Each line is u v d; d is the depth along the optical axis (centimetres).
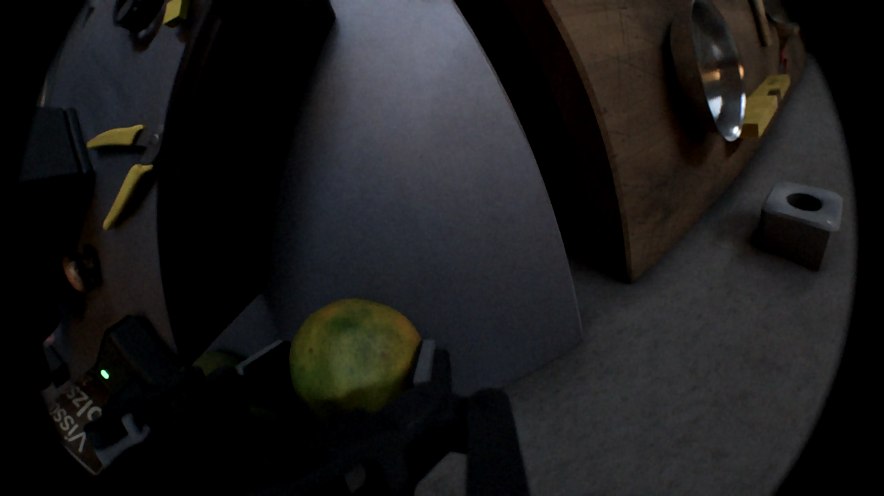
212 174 5.6
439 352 9.7
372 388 8.3
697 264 15.4
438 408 5.7
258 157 8.2
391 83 10.2
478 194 12.5
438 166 11.8
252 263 10.1
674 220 17.8
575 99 15.0
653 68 12.7
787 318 5.5
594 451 9.9
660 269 18.3
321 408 8.2
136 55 5.9
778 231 8.1
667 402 9.3
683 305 13.8
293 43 6.6
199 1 6.1
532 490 9.6
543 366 18.0
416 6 8.9
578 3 10.7
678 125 14.6
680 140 15.1
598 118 14.1
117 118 6.9
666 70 12.8
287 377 10.2
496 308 15.0
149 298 11.5
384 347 9.3
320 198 11.5
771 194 9.2
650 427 8.8
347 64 9.6
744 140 16.3
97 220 8.5
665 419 8.6
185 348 5.6
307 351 8.8
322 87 9.8
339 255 12.6
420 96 10.6
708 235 16.5
